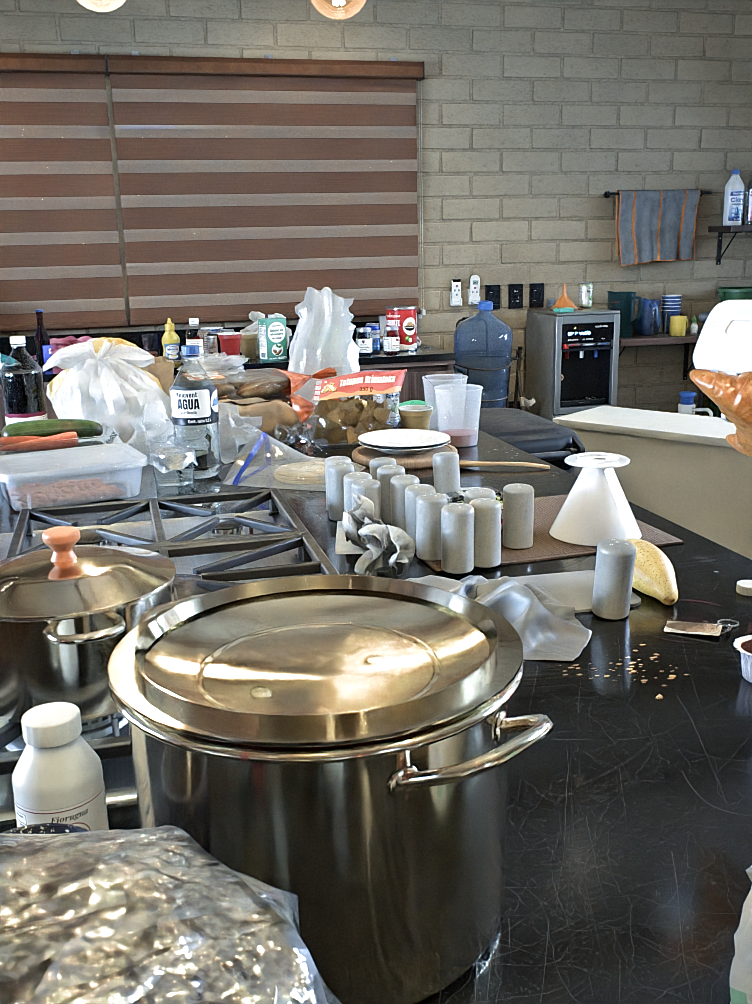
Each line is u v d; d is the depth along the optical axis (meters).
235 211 4.381
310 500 1.828
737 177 4.880
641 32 4.709
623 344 4.766
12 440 2.068
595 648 1.137
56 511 1.627
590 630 1.174
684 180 4.944
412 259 4.636
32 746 0.688
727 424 3.325
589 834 0.783
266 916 0.404
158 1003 0.351
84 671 0.870
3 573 0.912
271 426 2.289
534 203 4.774
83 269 4.279
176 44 4.209
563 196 4.806
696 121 4.884
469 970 0.640
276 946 0.388
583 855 0.756
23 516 1.578
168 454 1.890
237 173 4.345
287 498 1.846
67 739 0.691
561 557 1.463
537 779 0.864
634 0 4.661
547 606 1.220
